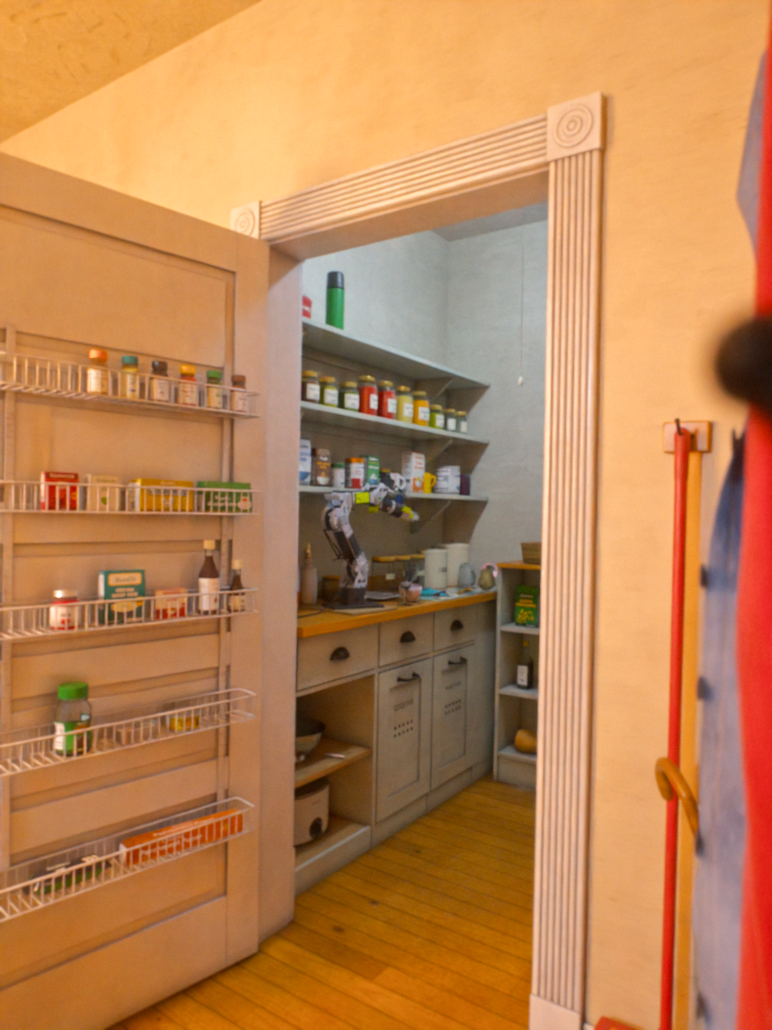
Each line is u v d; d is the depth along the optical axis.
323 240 1.996
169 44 2.260
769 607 0.314
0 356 1.519
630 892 1.454
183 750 1.852
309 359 2.965
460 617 3.208
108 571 1.631
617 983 1.468
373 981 1.924
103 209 1.670
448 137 1.703
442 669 3.086
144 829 1.778
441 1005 1.834
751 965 0.332
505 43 1.618
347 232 1.935
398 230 1.915
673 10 1.410
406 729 2.873
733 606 0.479
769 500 0.311
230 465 1.944
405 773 2.873
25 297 1.556
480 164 1.633
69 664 1.635
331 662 2.457
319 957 2.023
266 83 2.045
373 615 2.585
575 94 1.525
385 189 1.781
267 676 2.087
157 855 1.696
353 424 3.023
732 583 0.480
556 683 1.524
